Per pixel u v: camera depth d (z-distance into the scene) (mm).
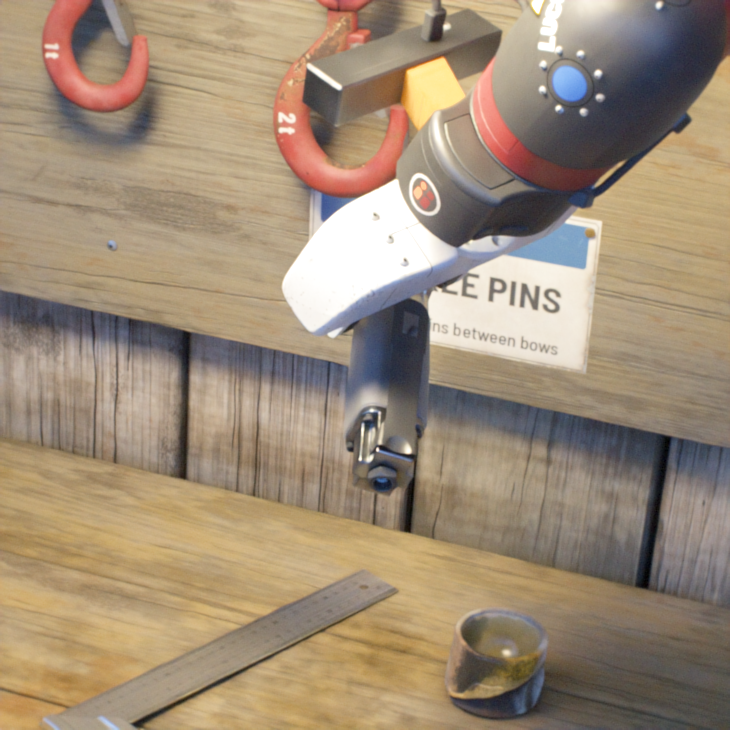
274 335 1608
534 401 1560
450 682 1475
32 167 1613
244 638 1520
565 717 1471
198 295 1615
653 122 1065
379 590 1587
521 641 1492
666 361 1510
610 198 1468
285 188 1549
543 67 1058
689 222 1457
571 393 1546
